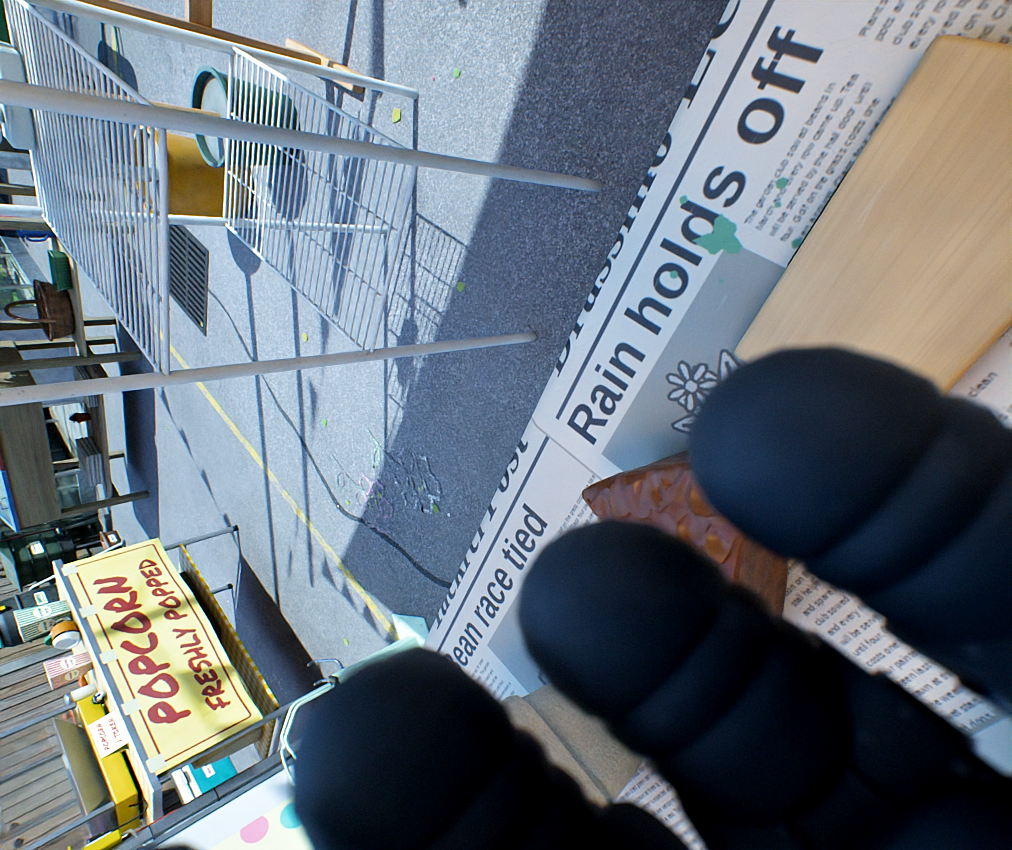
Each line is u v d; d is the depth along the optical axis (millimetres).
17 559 5100
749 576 242
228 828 1987
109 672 2240
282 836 2013
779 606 282
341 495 2140
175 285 2811
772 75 238
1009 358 208
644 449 324
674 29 945
